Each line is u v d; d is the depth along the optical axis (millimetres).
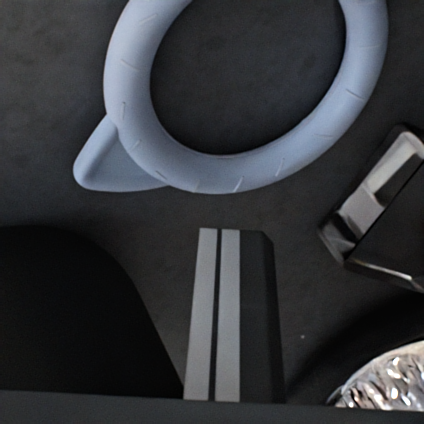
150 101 235
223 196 277
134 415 86
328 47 255
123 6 222
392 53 266
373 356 340
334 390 347
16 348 205
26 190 247
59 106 233
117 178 245
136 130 233
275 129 267
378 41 246
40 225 249
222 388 107
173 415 87
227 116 257
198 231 282
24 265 228
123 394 201
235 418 87
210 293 129
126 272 259
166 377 219
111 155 240
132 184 248
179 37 234
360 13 238
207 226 283
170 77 241
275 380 110
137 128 233
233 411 87
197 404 88
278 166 262
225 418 87
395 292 345
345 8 239
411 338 341
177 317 305
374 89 272
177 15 219
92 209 260
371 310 346
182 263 289
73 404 87
